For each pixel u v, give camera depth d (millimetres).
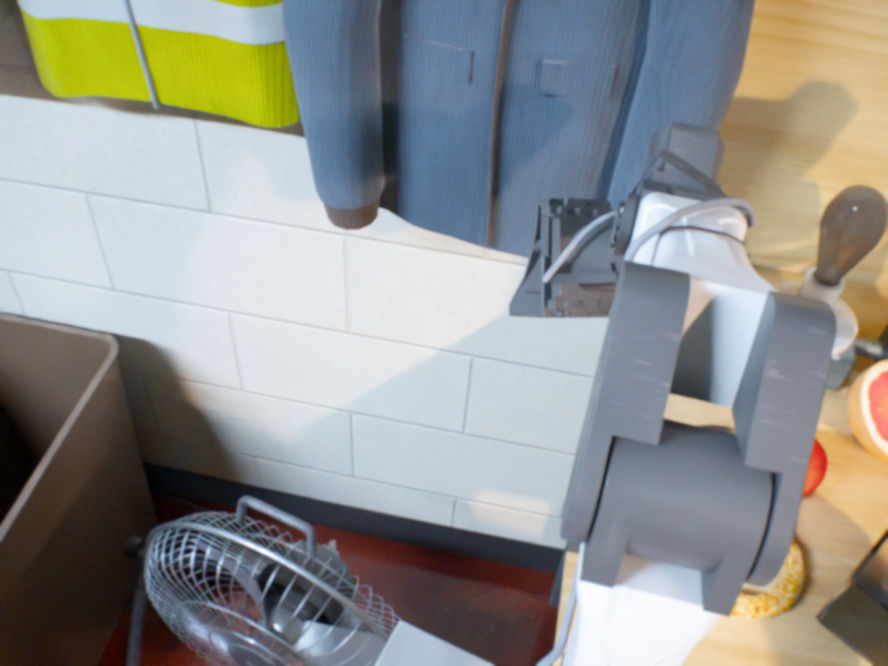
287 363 1444
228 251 1284
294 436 1593
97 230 1310
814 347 337
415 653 683
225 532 1172
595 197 940
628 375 346
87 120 1159
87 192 1256
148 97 999
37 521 1231
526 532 1663
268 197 1192
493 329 1285
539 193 940
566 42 800
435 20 811
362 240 1213
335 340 1377
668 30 747
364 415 1502
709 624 363
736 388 380
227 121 1113
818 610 743
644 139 829
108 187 1241
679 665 381
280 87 977
